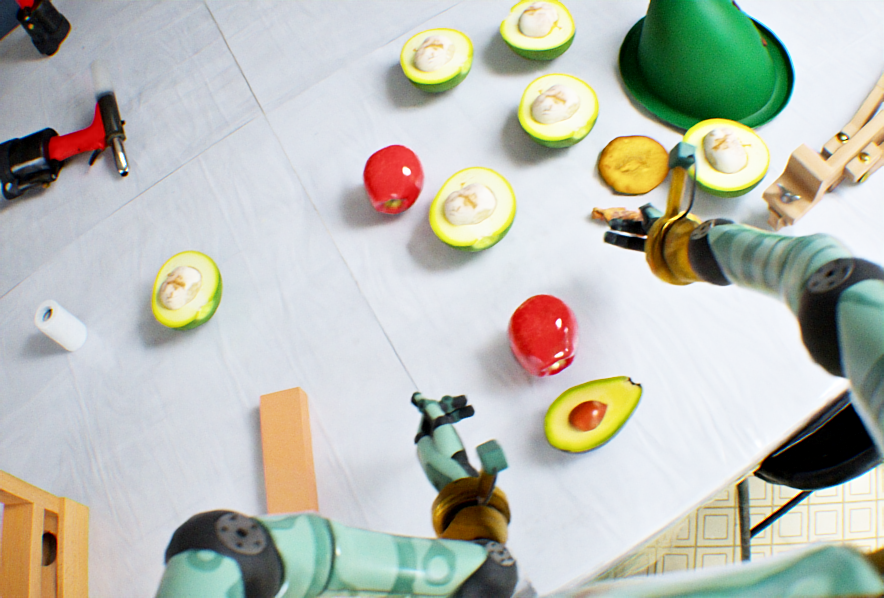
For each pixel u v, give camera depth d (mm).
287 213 1042
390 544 510
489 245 904
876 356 337
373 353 917
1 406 1021
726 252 575
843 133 850
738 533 1398
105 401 978
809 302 417
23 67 1407
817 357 418
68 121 1269
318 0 1236
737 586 211
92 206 1149
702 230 622
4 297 1114
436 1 1166
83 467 940
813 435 858
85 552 876
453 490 619
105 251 1098
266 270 1009
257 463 888
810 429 1012
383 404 886
